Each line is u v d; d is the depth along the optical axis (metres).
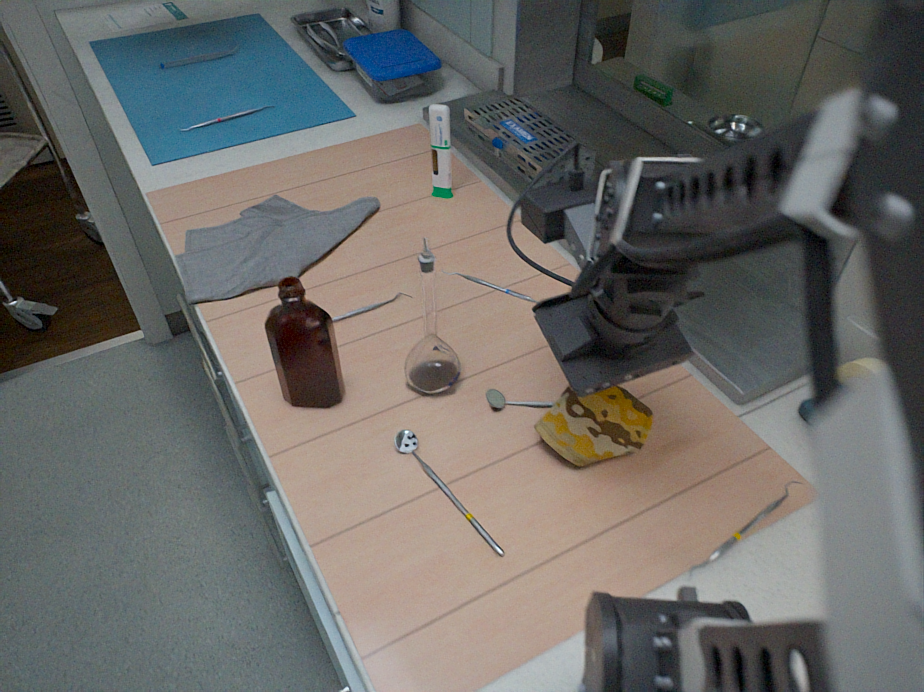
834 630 0.122
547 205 0.618
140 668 1.476
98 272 2.372
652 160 0.441
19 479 1.801
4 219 2.578
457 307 0.880
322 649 1.500
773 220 0.218
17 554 1.657
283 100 1.257
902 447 0.113
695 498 0.687
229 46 1.414
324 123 1.202
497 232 0.988
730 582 0.628
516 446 0.730
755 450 0.726
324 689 1.445
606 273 0.516
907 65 0.119
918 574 0.104
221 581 1.607
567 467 0.711
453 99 1.267
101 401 1.980
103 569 1.629
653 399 0.774
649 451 0.725
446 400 0.773
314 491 0.692
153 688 1.448
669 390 0.783
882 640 0.109
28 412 1.953
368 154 1.133
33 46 1.543
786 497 0.688
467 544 0.652
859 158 0.132
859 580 0.116
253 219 0.986
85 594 1.588
